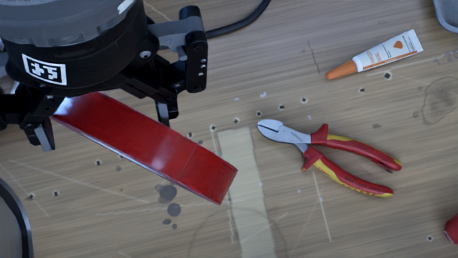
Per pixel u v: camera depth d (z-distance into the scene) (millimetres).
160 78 553
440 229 965
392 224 965
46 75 456
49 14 378
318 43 997
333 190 970
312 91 988
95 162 971
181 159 574
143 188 967
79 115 570
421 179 973
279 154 976
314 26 1001
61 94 505
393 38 994
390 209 967
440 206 969
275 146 977
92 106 569
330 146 962
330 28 1000
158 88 533
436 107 987
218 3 1003
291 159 975
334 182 971
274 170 972
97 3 383
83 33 403
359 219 965
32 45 431
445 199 970
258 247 958
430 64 995
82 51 437
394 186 972
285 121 982
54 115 579
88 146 974
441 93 990
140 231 959
